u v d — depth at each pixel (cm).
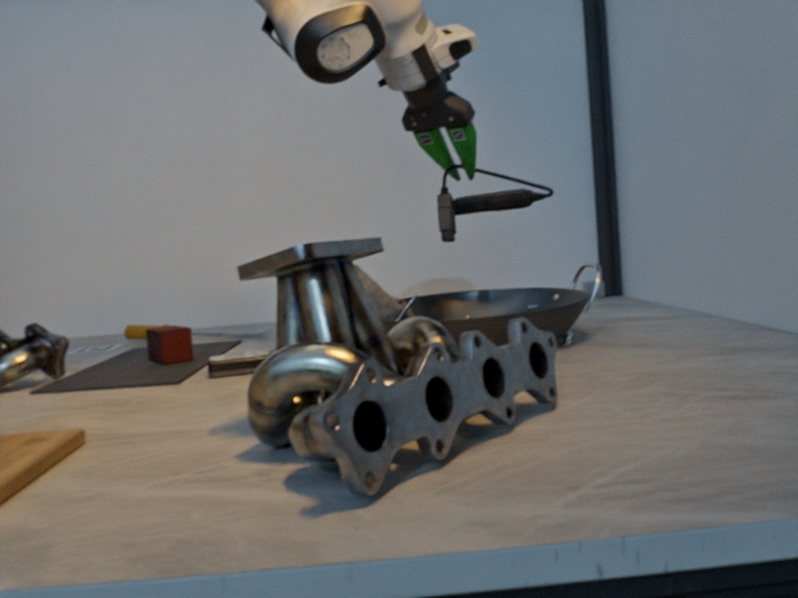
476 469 53.5
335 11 87.9
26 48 161.8
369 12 88.5
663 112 136.7
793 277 98.7
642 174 149.7
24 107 162.7
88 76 162.8
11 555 43.5
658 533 40.2
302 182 166.4
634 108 150.9
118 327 167.0
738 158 110.8
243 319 168.0
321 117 165.5
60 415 83.1
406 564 39.6
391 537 42.5
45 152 163.6
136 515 49.1
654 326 116.5
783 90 97.3
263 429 59.9
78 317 166.5
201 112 164.4
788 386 70.4
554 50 166.5
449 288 169.4
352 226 167.5
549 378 68.7
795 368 78.0
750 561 40.4
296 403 63.9
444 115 101.0
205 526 46.3
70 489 55.7
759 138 104.4
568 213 169.3
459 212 112.9
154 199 165.3
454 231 106.4
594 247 170.1
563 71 167.0
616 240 166.2
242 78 164.2
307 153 166.0
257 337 142.2
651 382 77.1
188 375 102.1
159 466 60.2
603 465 52.1
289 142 165.6
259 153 165.5
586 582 41.2
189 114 164.3
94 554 43.0
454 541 41.2
